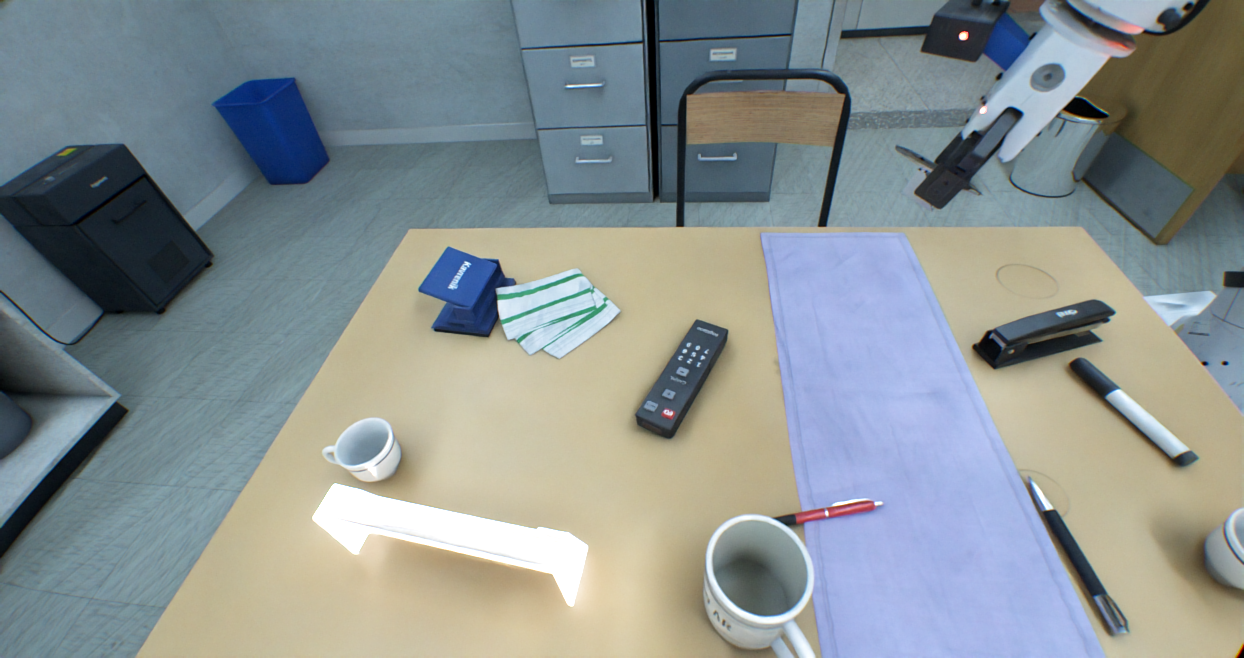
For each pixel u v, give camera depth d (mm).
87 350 1928
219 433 1599
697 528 513
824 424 581
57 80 1909
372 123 2880
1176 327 784
